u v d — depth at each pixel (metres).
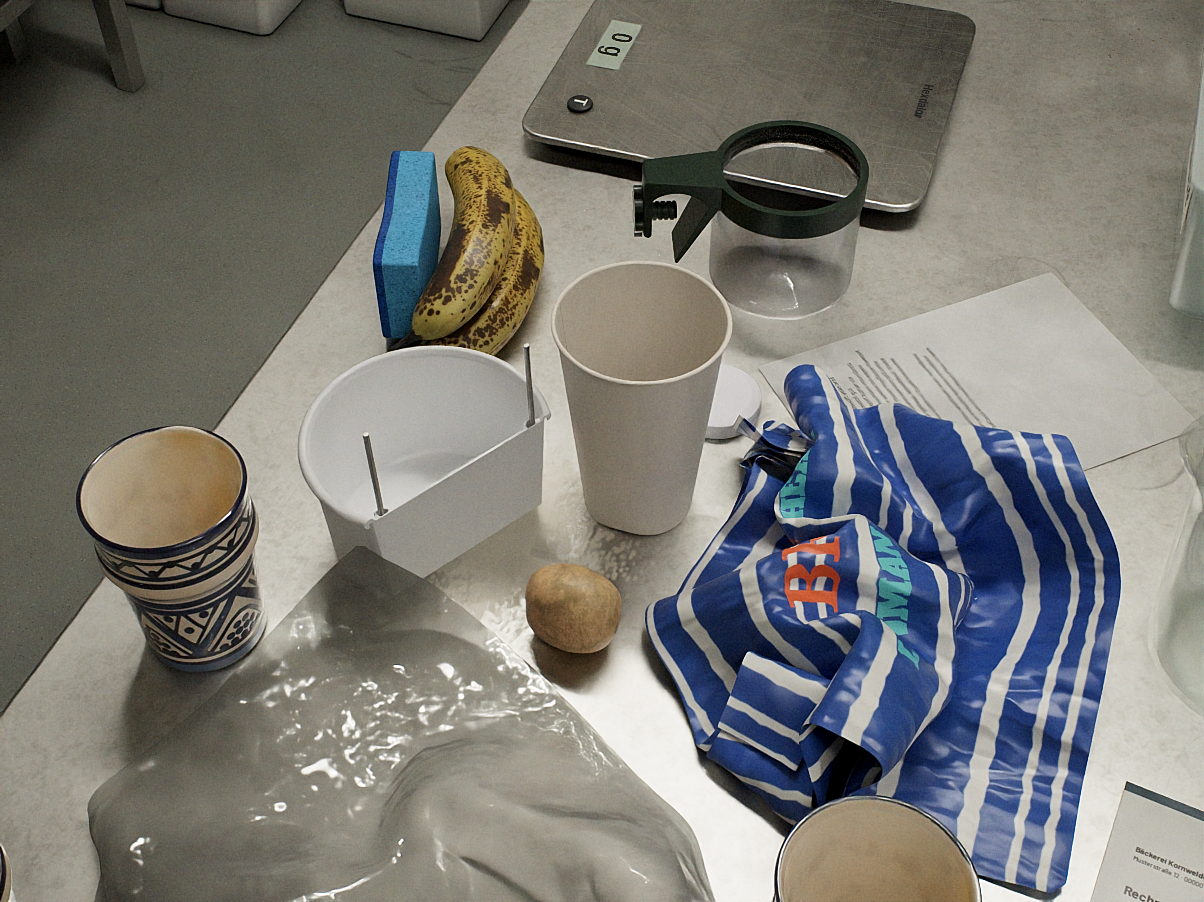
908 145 1.047
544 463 0.879
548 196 1.041
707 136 1.055
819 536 0.773
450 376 0.842
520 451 0.802
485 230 0.903
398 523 0.768
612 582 0.822
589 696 0.774
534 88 1.125
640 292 0.804
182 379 2.166
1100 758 0.749
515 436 0.791
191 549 0.704
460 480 0.782
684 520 0.850
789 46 1.127
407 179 0.937
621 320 0.815
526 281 0.937
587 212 1.030
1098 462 0.876
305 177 2.470
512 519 0.835
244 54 2.701
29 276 2.312
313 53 2.703
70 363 2.188
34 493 2.026
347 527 0.771
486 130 1.091
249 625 0.779
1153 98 1.111
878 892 0.647
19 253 2.347
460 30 2.718
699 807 0.732
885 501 0.798
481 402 0.849
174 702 0.773
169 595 0.722
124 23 2.546
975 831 0.719
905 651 0.711
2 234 2.377
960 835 0.718
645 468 0.791
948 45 1.127
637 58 1.118
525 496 0.830
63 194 2.442
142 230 2.383
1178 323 0.954
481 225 0.904
